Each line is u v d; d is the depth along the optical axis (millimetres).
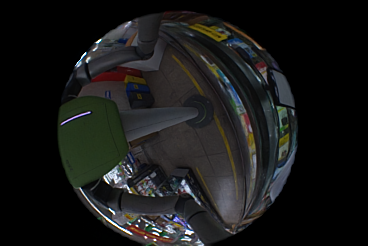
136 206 120
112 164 143
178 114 498
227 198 1055
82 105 72
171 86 1172
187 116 629
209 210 1258
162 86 1293
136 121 251
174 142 1556
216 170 1107
